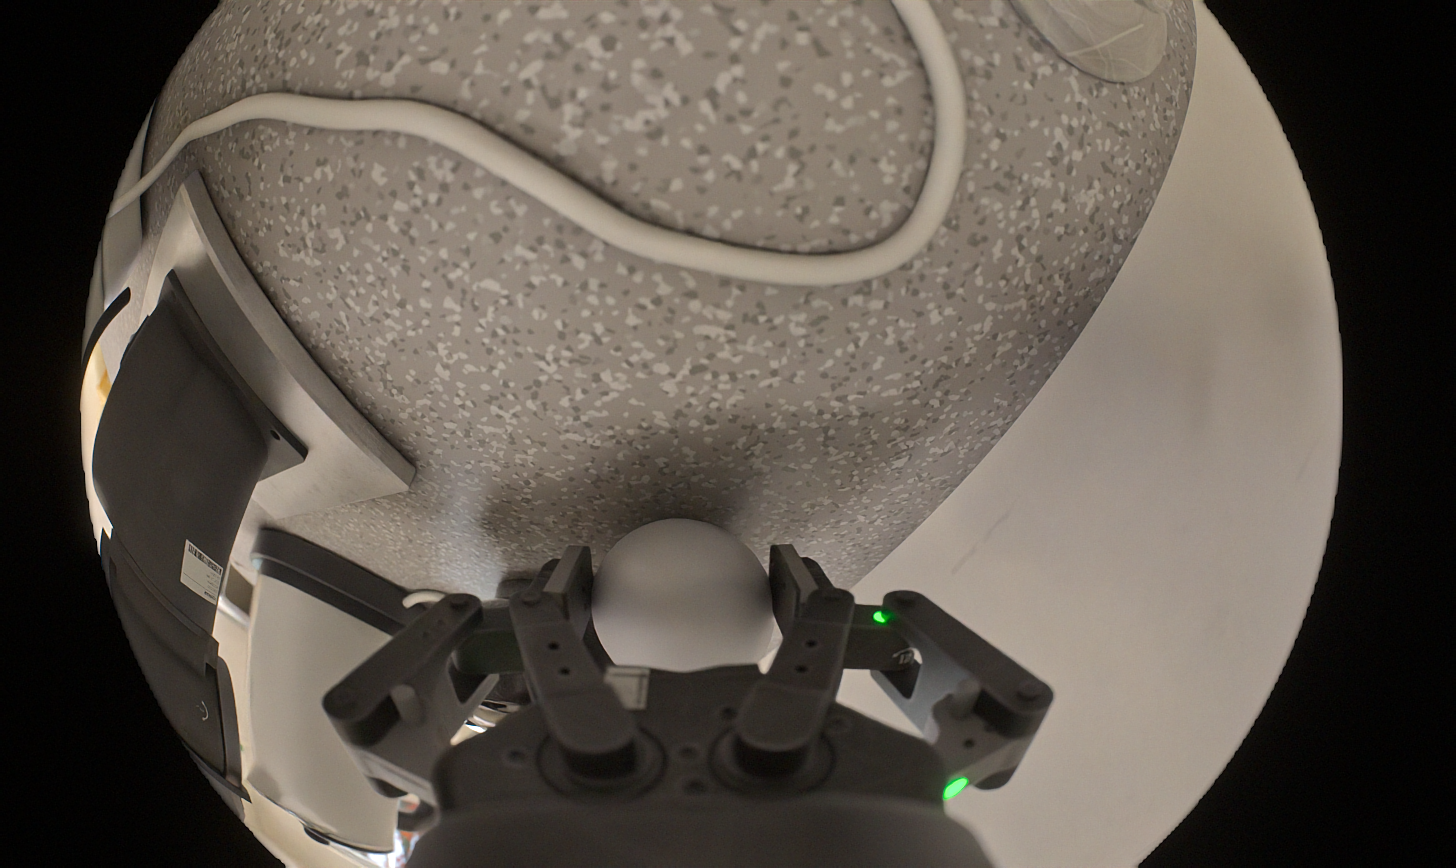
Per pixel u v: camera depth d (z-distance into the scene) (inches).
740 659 5.21
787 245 3.81
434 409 5.03
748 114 3.00
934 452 5.93
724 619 5.01
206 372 3.38
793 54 2.65
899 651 4.00
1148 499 3.18
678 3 2.36
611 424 5.30
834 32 2.50
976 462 6.19
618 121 3.00
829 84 2.81
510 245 3.66
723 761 2.22
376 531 7.38
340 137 2.62
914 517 7.18
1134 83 2.16
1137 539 3.22
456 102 2.69
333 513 7.01
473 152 2.81
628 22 2.44
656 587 4.92
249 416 4.10
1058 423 4.76
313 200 2.96
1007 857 2.65
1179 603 2.37
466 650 3.71
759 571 5.81
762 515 6.80
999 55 2.43
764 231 3.71
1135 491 3.39
